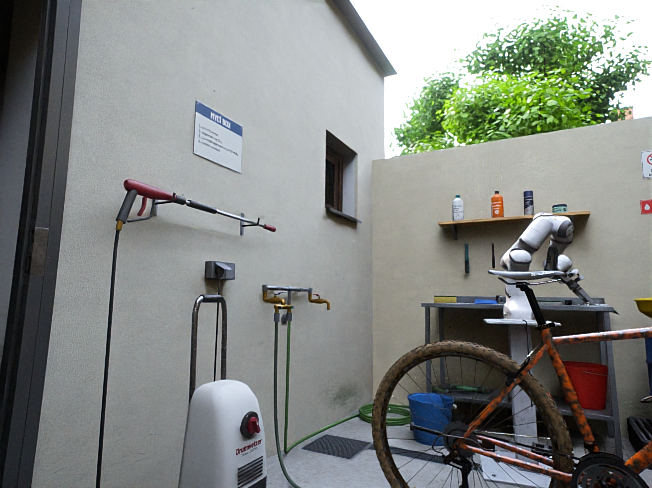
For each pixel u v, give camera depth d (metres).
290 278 2.634
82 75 1.513
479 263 3.441
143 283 1.684
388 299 3.762
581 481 1.374
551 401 1.458
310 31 3.039
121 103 1.643
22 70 1.575
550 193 3.267
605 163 3.127
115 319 1.571
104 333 1.531
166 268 1.787
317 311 2.917
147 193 1.625
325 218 3.095
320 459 2.325
